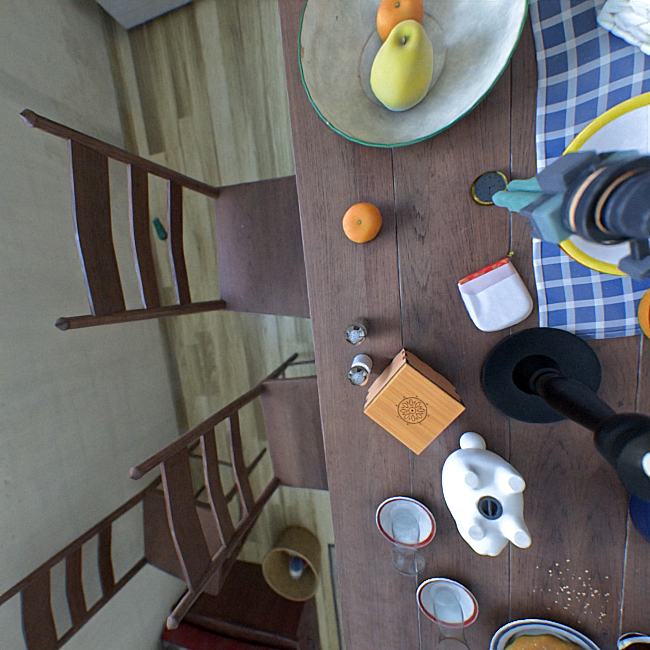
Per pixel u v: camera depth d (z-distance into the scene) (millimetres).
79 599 1001
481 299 449
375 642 629
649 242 248
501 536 406
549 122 395
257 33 1174
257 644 1341
